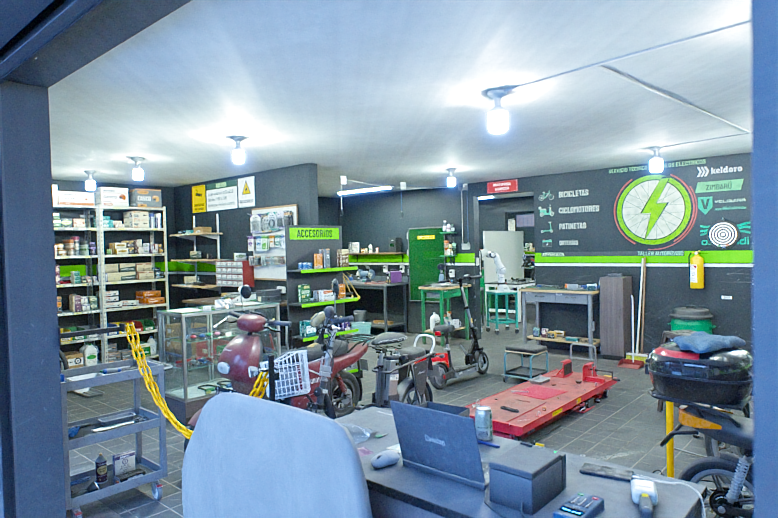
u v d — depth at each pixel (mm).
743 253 6176
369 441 2152
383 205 9723
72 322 7068
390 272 9114
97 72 2857
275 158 5722
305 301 5861
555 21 2343
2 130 2625
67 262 7025
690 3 2197
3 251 2648
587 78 3176
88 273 7204
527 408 4358
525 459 1630
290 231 5867
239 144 4574
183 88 3176
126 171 6381
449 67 2917
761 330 595
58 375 2802
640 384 5692
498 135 4793
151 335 7826
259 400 1902
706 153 6107
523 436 4155
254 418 1904
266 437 1869
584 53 2752
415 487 1733
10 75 2411
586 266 7361
